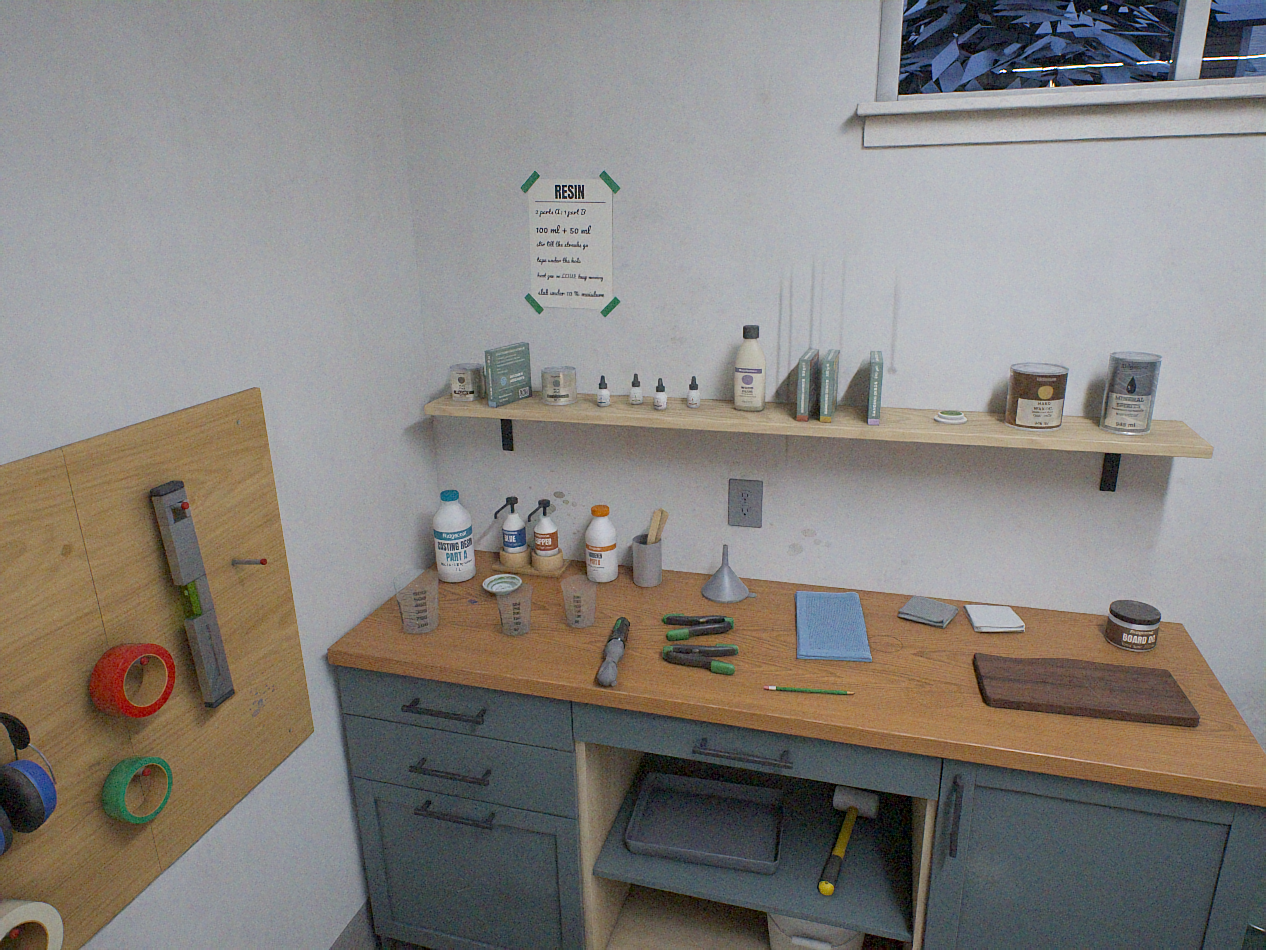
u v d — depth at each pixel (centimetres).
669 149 191.5
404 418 217.1
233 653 160.3
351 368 194.3
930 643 184.0
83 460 127.5
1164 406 178.4
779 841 194.9
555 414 196.9
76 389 128.9
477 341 219.4
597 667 177.7
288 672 175.8
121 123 133.2
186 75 144.5
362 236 194.9
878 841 197.7
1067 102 162.6
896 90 186.2
